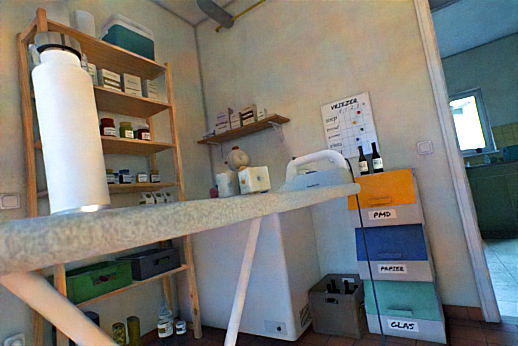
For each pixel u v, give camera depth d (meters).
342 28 2.050
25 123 1.497
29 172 1.469
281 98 2.333
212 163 2.759
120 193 1.916
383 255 1.560
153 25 2.440
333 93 2.085
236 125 2.413
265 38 2.426
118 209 0.198
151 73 2.085
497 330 1.480
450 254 1.674
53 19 1.546
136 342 1.667
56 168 0.367
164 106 1.994
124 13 2.206
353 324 1.584
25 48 1.560
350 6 2.018
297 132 2.249
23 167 1.489
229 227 1.829
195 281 1.913
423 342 1.450
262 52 2.442
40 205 1.521
